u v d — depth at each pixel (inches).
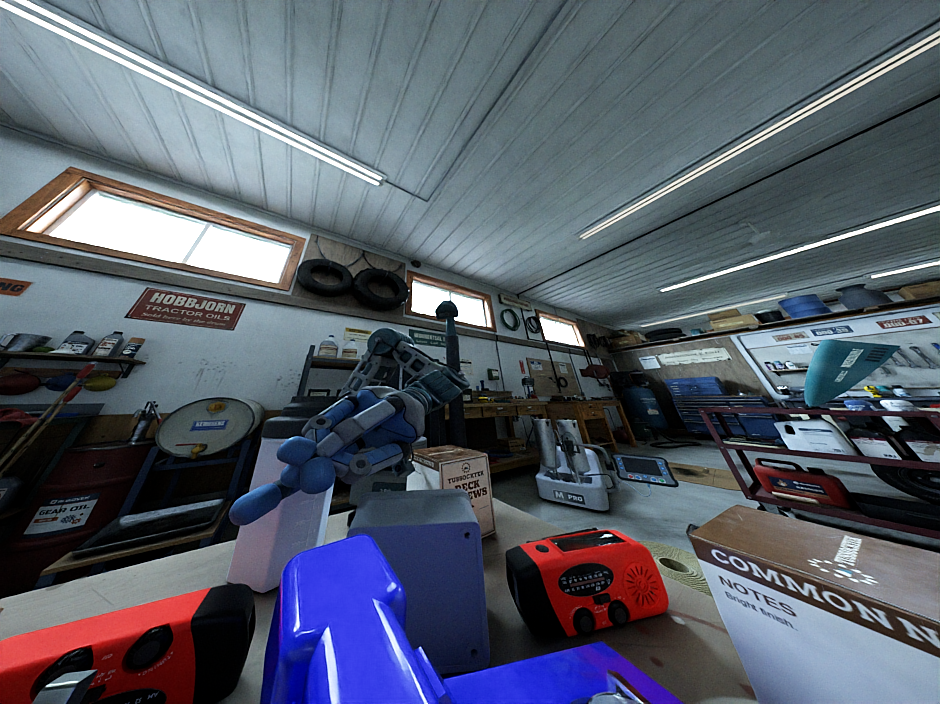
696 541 4.67
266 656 2.76
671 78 59.40
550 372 158.60
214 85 59.60
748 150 76.99
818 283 168.60
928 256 137.24
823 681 3.37
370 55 54.78
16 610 6.91
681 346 184.43
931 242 124.64
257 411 54.45
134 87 59.53
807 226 111.58
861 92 62.59
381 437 9.71
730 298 192.49
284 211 99.38
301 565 3.25
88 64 55.75
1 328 52.34
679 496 66.38
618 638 5.90
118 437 54.24
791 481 54.32
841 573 3.68
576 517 55.32
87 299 61.08
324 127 68.79
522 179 86.20
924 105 65.46
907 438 43.26
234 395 68.39
